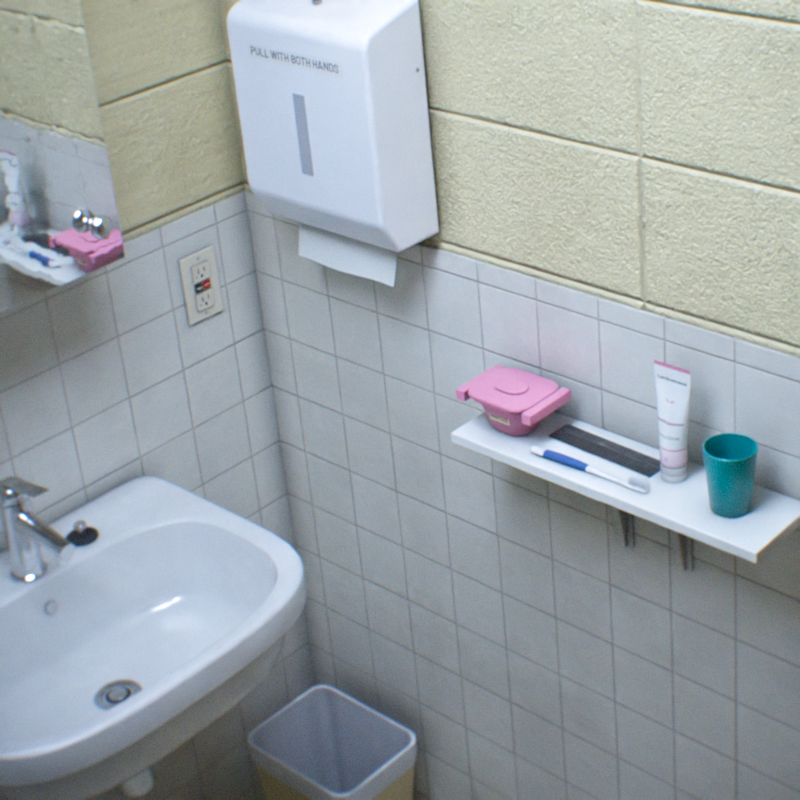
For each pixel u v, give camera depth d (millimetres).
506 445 2226
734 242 1984
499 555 2512
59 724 2248
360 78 2143
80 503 2499
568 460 2161
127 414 2528
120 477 2548
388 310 2471
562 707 2547
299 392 2709
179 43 2443
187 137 2497
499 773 2730
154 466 2596
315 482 2776
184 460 2643
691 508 2057
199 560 2459
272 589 2352
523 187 2191
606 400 2227
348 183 2239
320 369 2645
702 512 2047
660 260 2075
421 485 2579
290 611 2254
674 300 2084
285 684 2964
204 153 2530
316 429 2716
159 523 2440
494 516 2484
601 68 2023
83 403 2457
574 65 2051
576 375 2248
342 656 2925
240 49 2289
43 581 2326
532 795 2690
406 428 2550
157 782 2771
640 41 1966
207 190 2553
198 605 2454
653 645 2349
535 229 2205
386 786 2734
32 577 2322
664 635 2326
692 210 2010
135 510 2475
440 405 2472
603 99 2039
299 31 2195
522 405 2199
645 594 2320
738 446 2045
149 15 2389
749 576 2169
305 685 3008
